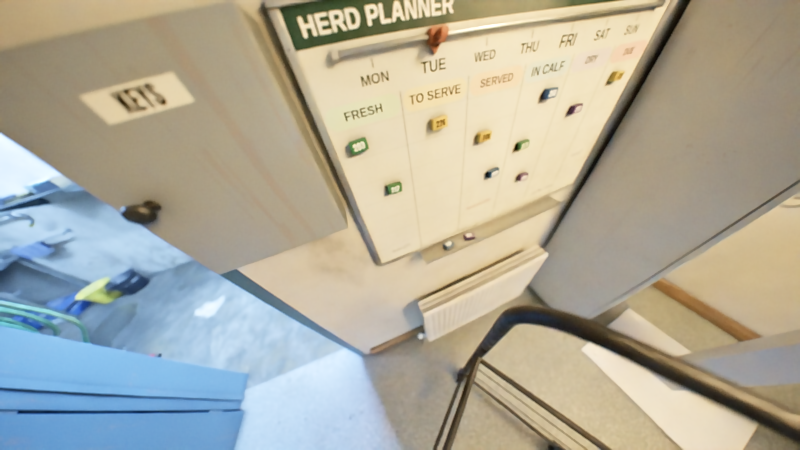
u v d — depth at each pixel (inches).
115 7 6.94
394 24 10.21
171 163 8.61
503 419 33.92
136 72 6.56
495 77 14.14
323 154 13.76
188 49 6.72
